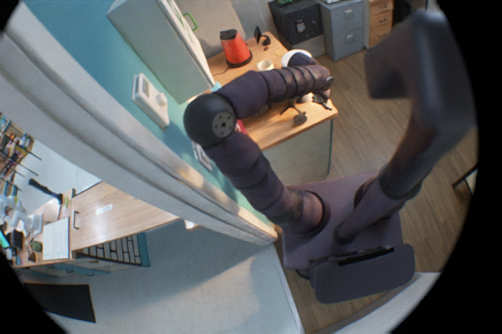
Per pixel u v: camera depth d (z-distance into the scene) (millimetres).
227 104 385
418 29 61
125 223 1064
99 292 1851
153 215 1028
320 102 741
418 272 946
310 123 1016
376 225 607
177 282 1693
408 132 146
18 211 1204
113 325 1576
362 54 2185
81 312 1739
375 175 693
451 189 1137
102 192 1245
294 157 1218
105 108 320
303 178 1513
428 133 108
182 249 1851
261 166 459
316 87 524
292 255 676
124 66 477
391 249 419
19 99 206
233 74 1379
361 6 1713
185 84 728
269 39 1377
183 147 644
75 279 2043
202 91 772
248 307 1397
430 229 1105
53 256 1130
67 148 325
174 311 1542
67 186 3007
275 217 569
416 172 143
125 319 1595
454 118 58
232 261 1652
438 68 58
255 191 477
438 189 1212
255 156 440
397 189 186
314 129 1050
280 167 1264
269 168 484
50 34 220
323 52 2376
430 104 66
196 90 761
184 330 1413
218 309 1457
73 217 1247
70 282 2041
